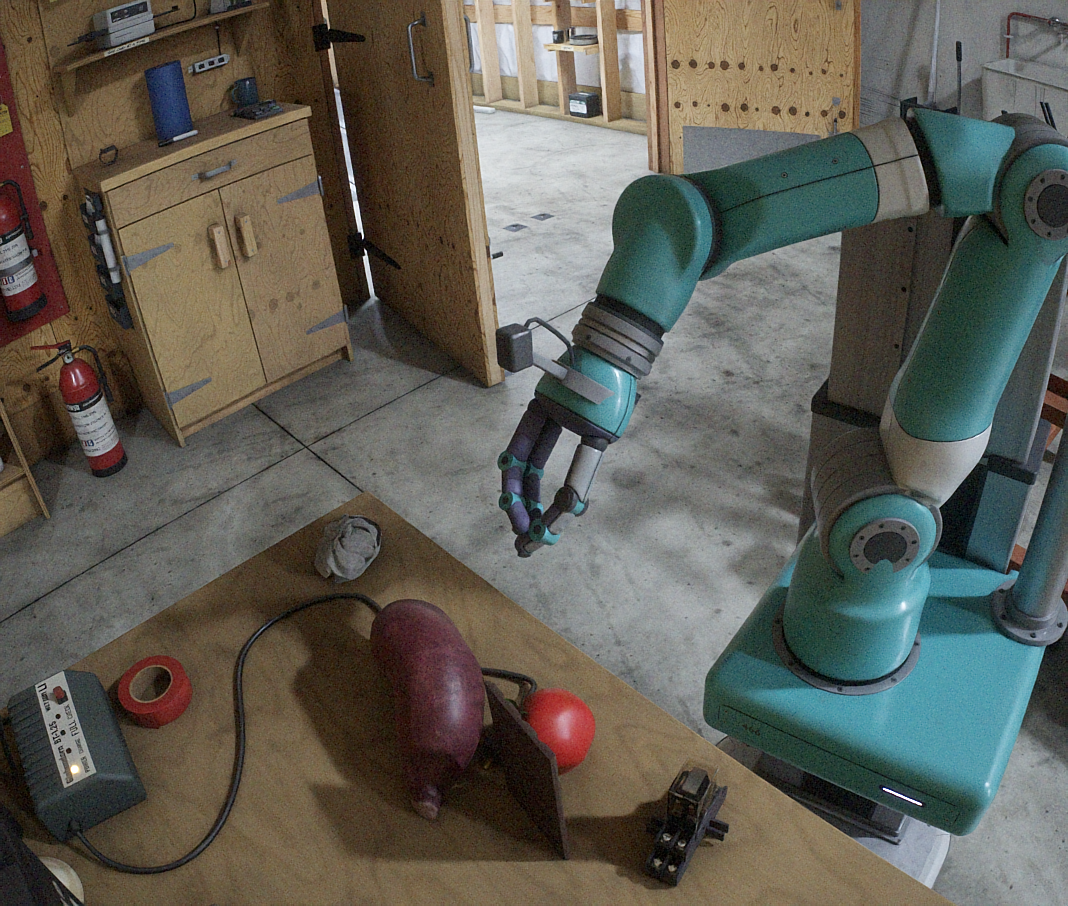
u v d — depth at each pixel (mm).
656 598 1948
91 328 2637
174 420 2588
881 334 786
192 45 2462
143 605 2052
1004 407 734
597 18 4901
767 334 2905
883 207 510
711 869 503
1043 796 1369
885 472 634
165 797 571
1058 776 1397
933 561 837
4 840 377
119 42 2102
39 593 2109
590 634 1877
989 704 680
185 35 2427
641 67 5220
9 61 2042
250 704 645
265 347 2710
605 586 1995
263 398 2849
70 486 2527
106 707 602
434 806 543
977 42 3336
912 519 624
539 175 4562
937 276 717
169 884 508
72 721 567
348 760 598
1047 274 506
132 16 2092
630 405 563
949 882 1273
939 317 565
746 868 500
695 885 495
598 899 494
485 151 5071
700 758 576
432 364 2924
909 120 500
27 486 2349
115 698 653
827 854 499
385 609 625
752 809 536
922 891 462
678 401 2605
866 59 3861
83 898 490
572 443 2474
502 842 535
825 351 2783
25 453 2609
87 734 559
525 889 504
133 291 2324
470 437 2543
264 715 636
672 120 4152
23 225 2305
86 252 2519
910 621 686
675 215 540
